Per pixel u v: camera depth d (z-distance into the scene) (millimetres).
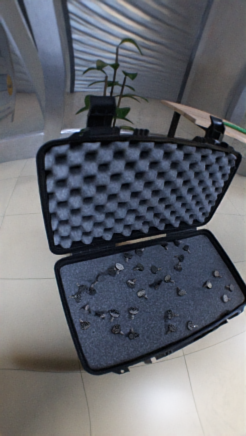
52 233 431
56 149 274
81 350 356
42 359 429
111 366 354
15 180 867
